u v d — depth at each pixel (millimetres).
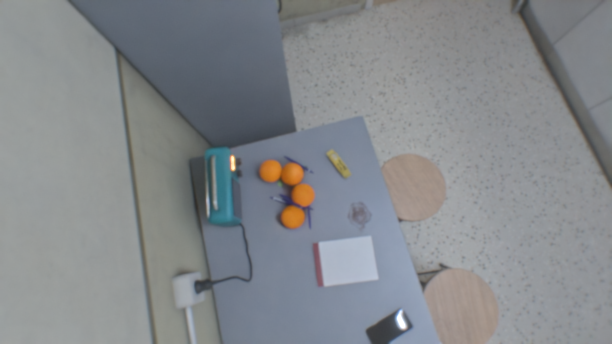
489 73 2051
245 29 865
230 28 847
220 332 1028
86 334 479
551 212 1816
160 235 796
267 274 1044
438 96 2012
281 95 1261
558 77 2013
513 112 1979
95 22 721
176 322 760
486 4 2190
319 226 1084
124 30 763
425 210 1367
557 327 1661
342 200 1106
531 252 1760
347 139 1165
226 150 998
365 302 1020
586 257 1751
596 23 1645
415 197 1382
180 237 914
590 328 1658
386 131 1953
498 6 2185
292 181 1060
